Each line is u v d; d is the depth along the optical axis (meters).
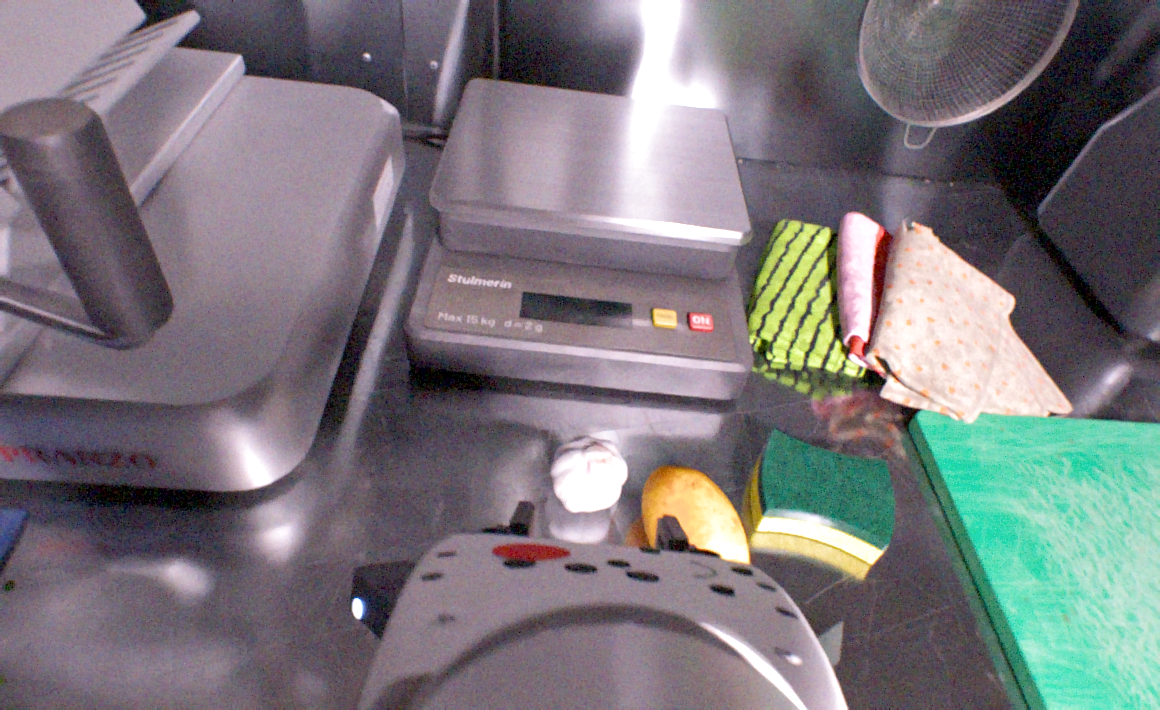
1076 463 0.523
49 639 0.371
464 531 0.442
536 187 0.545
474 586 0.153
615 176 0.570
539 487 0.471
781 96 0.765
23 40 0.300
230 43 0.724
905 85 0.756
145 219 0.483
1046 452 0.528
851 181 0.812
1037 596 0.440
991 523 0.476
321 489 0.451
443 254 0.561
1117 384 0.615
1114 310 0.658
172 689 0.361
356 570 0.207
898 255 0.598
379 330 0.557
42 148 0.219
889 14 0.704
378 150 0.591
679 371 0.514
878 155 0.816
